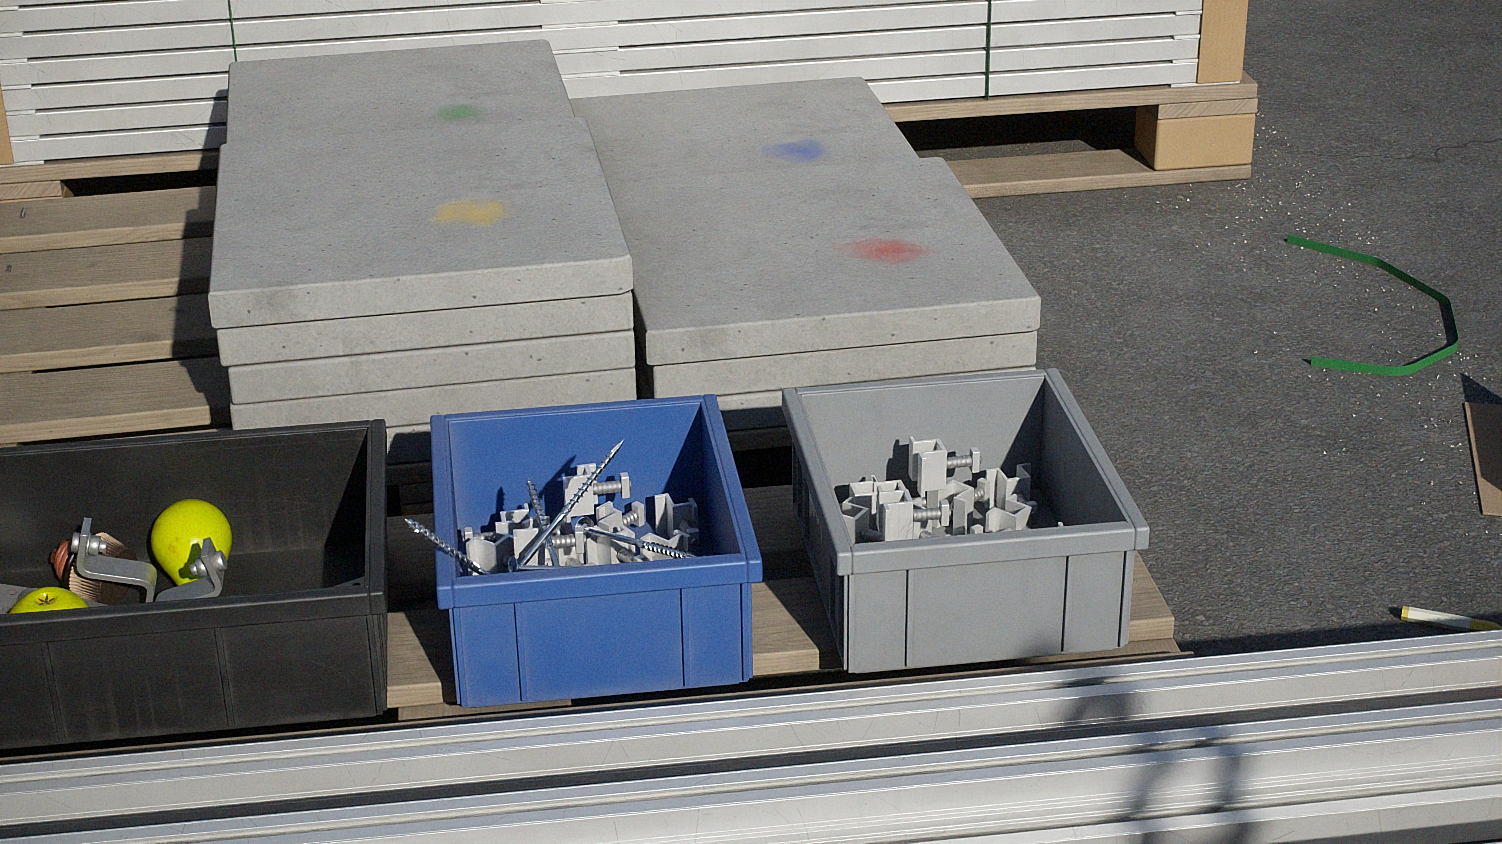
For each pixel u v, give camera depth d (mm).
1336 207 3187
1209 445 2580
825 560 2002
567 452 2098
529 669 1876
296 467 2067
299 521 2092
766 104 2932
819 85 2993
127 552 2014
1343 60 3734
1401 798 1704
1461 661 1863
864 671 1930
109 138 3005
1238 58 3196
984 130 3471
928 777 1669
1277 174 3298
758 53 3092
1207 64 3193
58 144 2998
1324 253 3048
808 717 1807
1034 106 3178
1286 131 3451
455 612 1837
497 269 2189
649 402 2093
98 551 1951
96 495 2052
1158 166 3250
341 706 1868
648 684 1899
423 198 2345
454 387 2241
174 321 2569
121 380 2440
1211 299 2924
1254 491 2486
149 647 1818
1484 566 2343
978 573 1894
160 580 2060
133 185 3323
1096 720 1839
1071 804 1686
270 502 2079
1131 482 2508
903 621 1905
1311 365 2754
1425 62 3721
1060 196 3236
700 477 2129
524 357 2237
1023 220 3161
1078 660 1984
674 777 1674
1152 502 2468
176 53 2968
